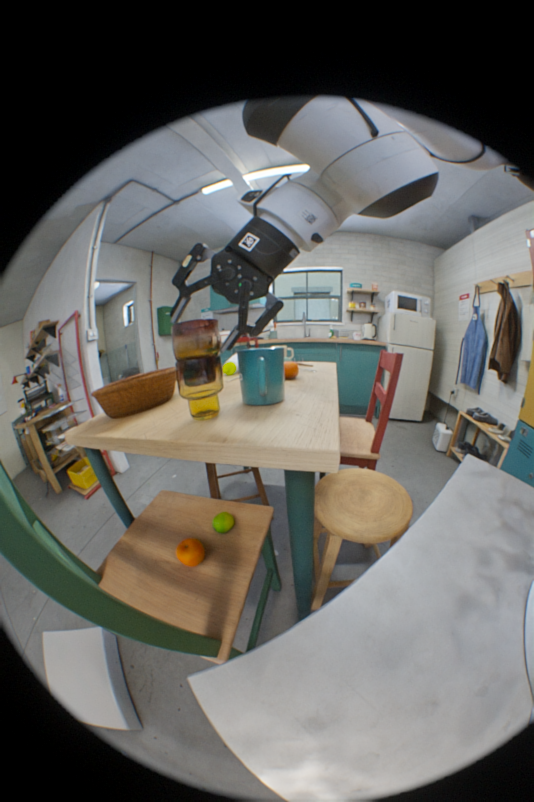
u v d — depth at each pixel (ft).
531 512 0.434
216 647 0.684
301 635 0.270
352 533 1.476
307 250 0.563
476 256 3.040
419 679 0.167
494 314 3.323
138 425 0.912
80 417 3.818
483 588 0.285
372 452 2.534
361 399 7.643
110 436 0.798
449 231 3.651
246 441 0.712
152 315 6.333
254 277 0.599
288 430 0.792
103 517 3.005
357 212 0.357
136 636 0.289
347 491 1.926
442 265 5.099
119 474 4.439
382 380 7.404
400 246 5.637
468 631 0.216
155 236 3.735
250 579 1.145
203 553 1.191
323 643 0.256
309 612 1.746
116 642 1.119
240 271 0.567
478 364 4.352
